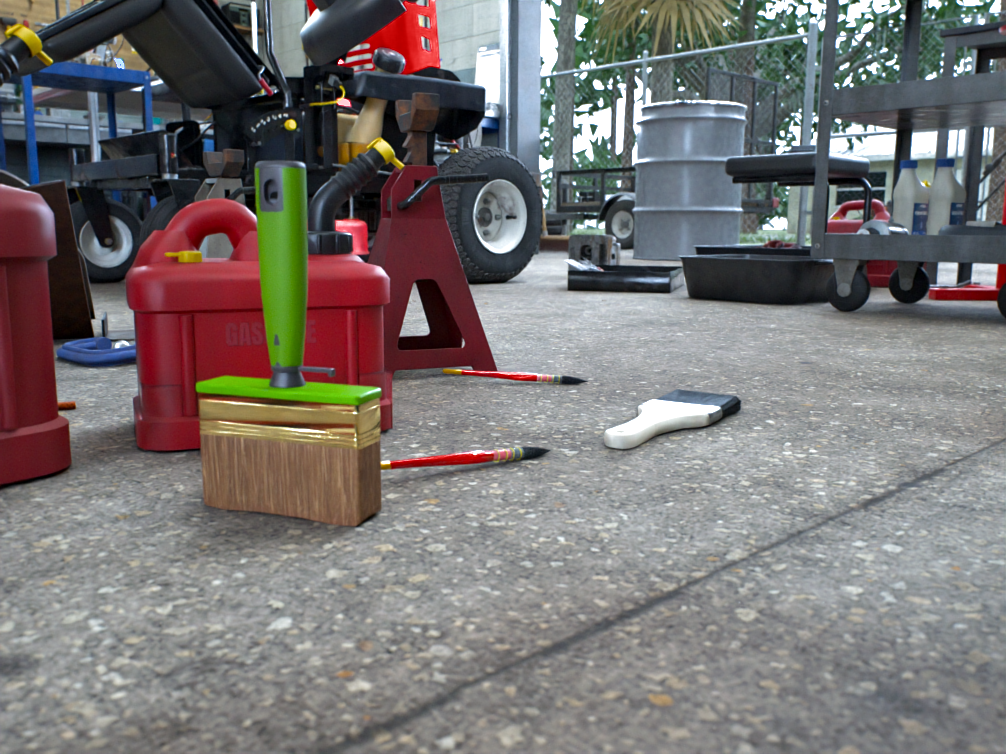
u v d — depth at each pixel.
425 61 2.876
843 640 0.413
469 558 0.511
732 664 0.389
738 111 4.993
